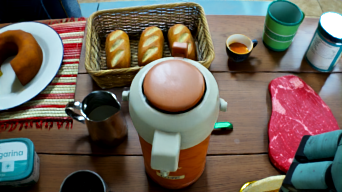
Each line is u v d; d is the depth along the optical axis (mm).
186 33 796
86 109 658
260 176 652
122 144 698
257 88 768
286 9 794
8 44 798
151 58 757
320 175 240
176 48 463
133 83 451
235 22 886
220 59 816
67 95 763
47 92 769
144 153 553
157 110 439
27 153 618
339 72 792
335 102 742
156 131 422
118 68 757
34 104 751
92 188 626
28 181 622
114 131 650
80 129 718
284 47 812
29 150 621
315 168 252
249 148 686
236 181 648
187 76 432
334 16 719
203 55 787
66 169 667
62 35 869
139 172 663
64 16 1138
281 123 696
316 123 692
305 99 728
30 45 772
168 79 431
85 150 691
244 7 1363
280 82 753
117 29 848
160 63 446
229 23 884
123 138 693
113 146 688
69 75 794
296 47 836
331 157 256
